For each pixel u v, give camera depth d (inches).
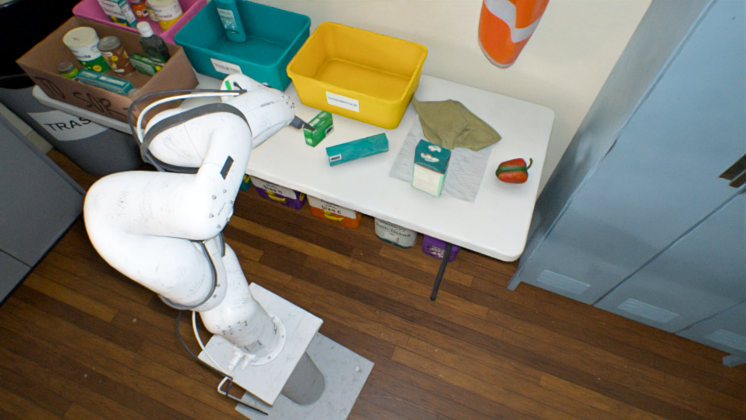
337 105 52.66
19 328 68.82
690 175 38.48
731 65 29.61
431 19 53.29
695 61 30.28
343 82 57.58
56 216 71.14
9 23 71.94
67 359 66.30
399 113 50.98
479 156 51.05
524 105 55.66
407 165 50.27
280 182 50.01
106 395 63.57
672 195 41.19
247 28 61.97
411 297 71.92
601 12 45.12
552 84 54.42
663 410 62.85
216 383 64.54
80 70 58.36
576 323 69.69
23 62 51.72
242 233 78.29
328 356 66.25
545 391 64.16
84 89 50.04
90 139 75.21
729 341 58.67
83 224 79.14
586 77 51.87
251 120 28.90
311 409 62.25
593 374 65.48
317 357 66.16
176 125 22.57
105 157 79.94
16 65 74.97
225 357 39.28
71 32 55.29
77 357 66.46
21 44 74.62
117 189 20.64
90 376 64.99
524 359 66.62
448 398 63.58
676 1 34.08
